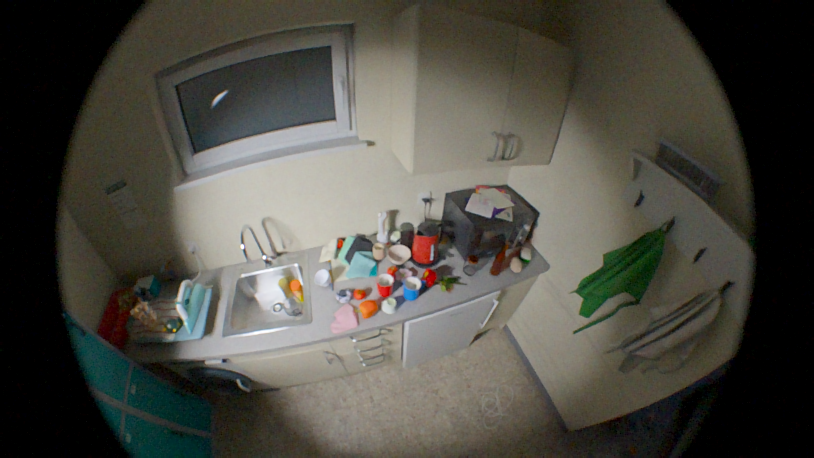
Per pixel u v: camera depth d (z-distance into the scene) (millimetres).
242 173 961
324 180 1159
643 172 644
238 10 495
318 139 1076
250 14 530
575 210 1083
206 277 1150
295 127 981
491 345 1841
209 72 656
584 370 1078
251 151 976
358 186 1253
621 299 848
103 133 442
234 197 1017
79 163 402
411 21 593
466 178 1462
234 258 1242
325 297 1133
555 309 1329
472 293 1181
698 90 295
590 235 1011
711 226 377
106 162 524
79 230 542
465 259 1317
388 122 1071
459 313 1245
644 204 671
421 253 1253
